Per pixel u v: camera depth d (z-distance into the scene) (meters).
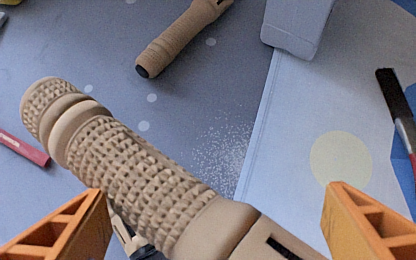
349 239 0.073
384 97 0.290
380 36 0.325
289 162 0.273
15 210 0.269
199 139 0.288
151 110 0.302
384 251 0.059
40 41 0.348
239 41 0.330
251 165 0.274
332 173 0.267
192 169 0.277
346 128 0.283
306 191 0.262
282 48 0.313
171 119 0.297
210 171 0.276
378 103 0.291
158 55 0.298
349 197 0.082
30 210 0.268
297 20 0.269
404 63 0.309
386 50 0.317
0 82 0.329
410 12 0.340
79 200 0.089
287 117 0.290
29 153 0.283
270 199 0.261
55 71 0.328
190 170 0.277
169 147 0.286
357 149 0.274
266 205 0.259
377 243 0.062
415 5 0.345
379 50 0.317
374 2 0.347
